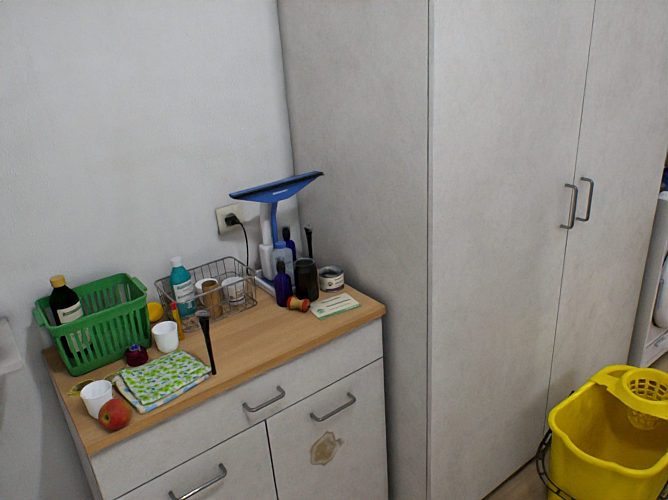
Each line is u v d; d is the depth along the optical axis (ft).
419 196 4.148
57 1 3.892
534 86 4.383
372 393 5.165
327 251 5.499
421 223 4.223
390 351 5.123
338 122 4.692
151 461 3.870
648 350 7.799
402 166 4.200
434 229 4.159
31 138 4.049
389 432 5.598
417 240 4.323
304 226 5.272
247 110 5.042
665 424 5.937
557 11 4.274
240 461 4.393
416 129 3.956
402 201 4.326
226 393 4.098
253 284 5.385
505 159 4.439
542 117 4.576
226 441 4.240
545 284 5.461
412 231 4.338
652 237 6.768
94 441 3.496
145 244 4.832
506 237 4.787
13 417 4.583
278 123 5.282
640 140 5.777
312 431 4.811
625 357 7.411
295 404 4.581
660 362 8.326
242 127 5.063
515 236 4.869
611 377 5.931
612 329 6.846
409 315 4.710
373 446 5.428
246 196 4.562
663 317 7.399
